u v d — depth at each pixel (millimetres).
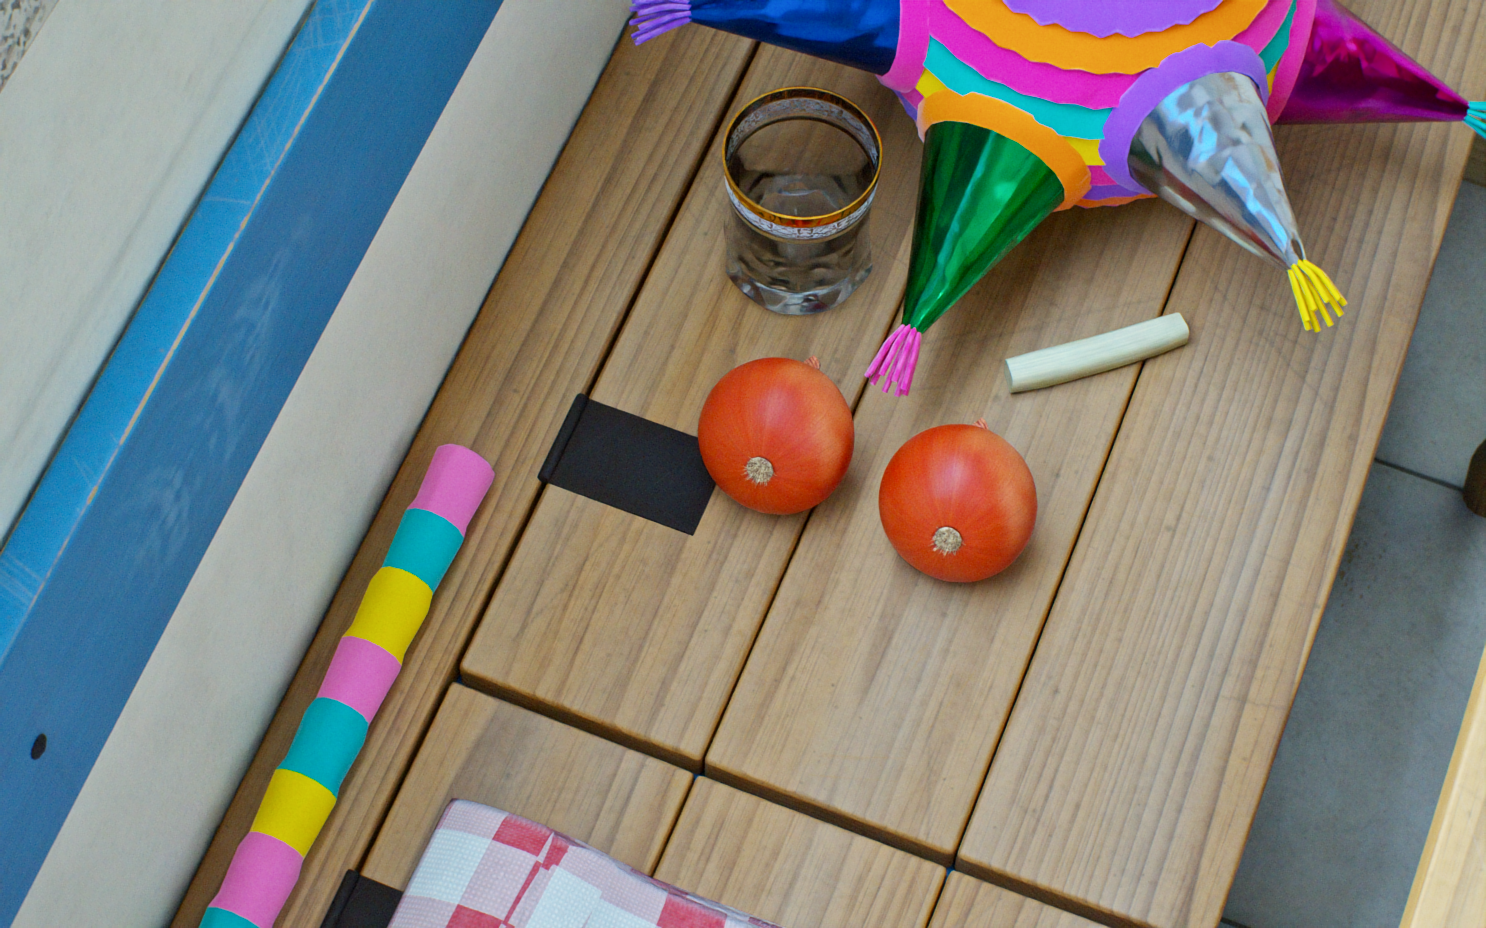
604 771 1350
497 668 1375
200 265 1045
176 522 1088
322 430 1299
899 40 1393
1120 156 1376
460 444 1432
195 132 1042
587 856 1307
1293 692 1370
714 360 1455
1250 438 1435
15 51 854
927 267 1384
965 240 1381
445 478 1390
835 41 1398
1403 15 1561
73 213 963
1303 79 1417
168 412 1043
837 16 1390
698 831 1336
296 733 1334
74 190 958
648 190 1503
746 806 1342
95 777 1164
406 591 1362
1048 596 1394
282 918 1315
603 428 1435
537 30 1407
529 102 1436
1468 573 1911
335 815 1339
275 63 1094
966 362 1455
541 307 1470
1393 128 1524
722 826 1337
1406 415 1969
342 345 1286
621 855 1330
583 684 1371
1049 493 1420
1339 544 1407
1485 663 1068
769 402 1363
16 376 963
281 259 1103
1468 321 2005
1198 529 1411
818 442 1365
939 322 1466
